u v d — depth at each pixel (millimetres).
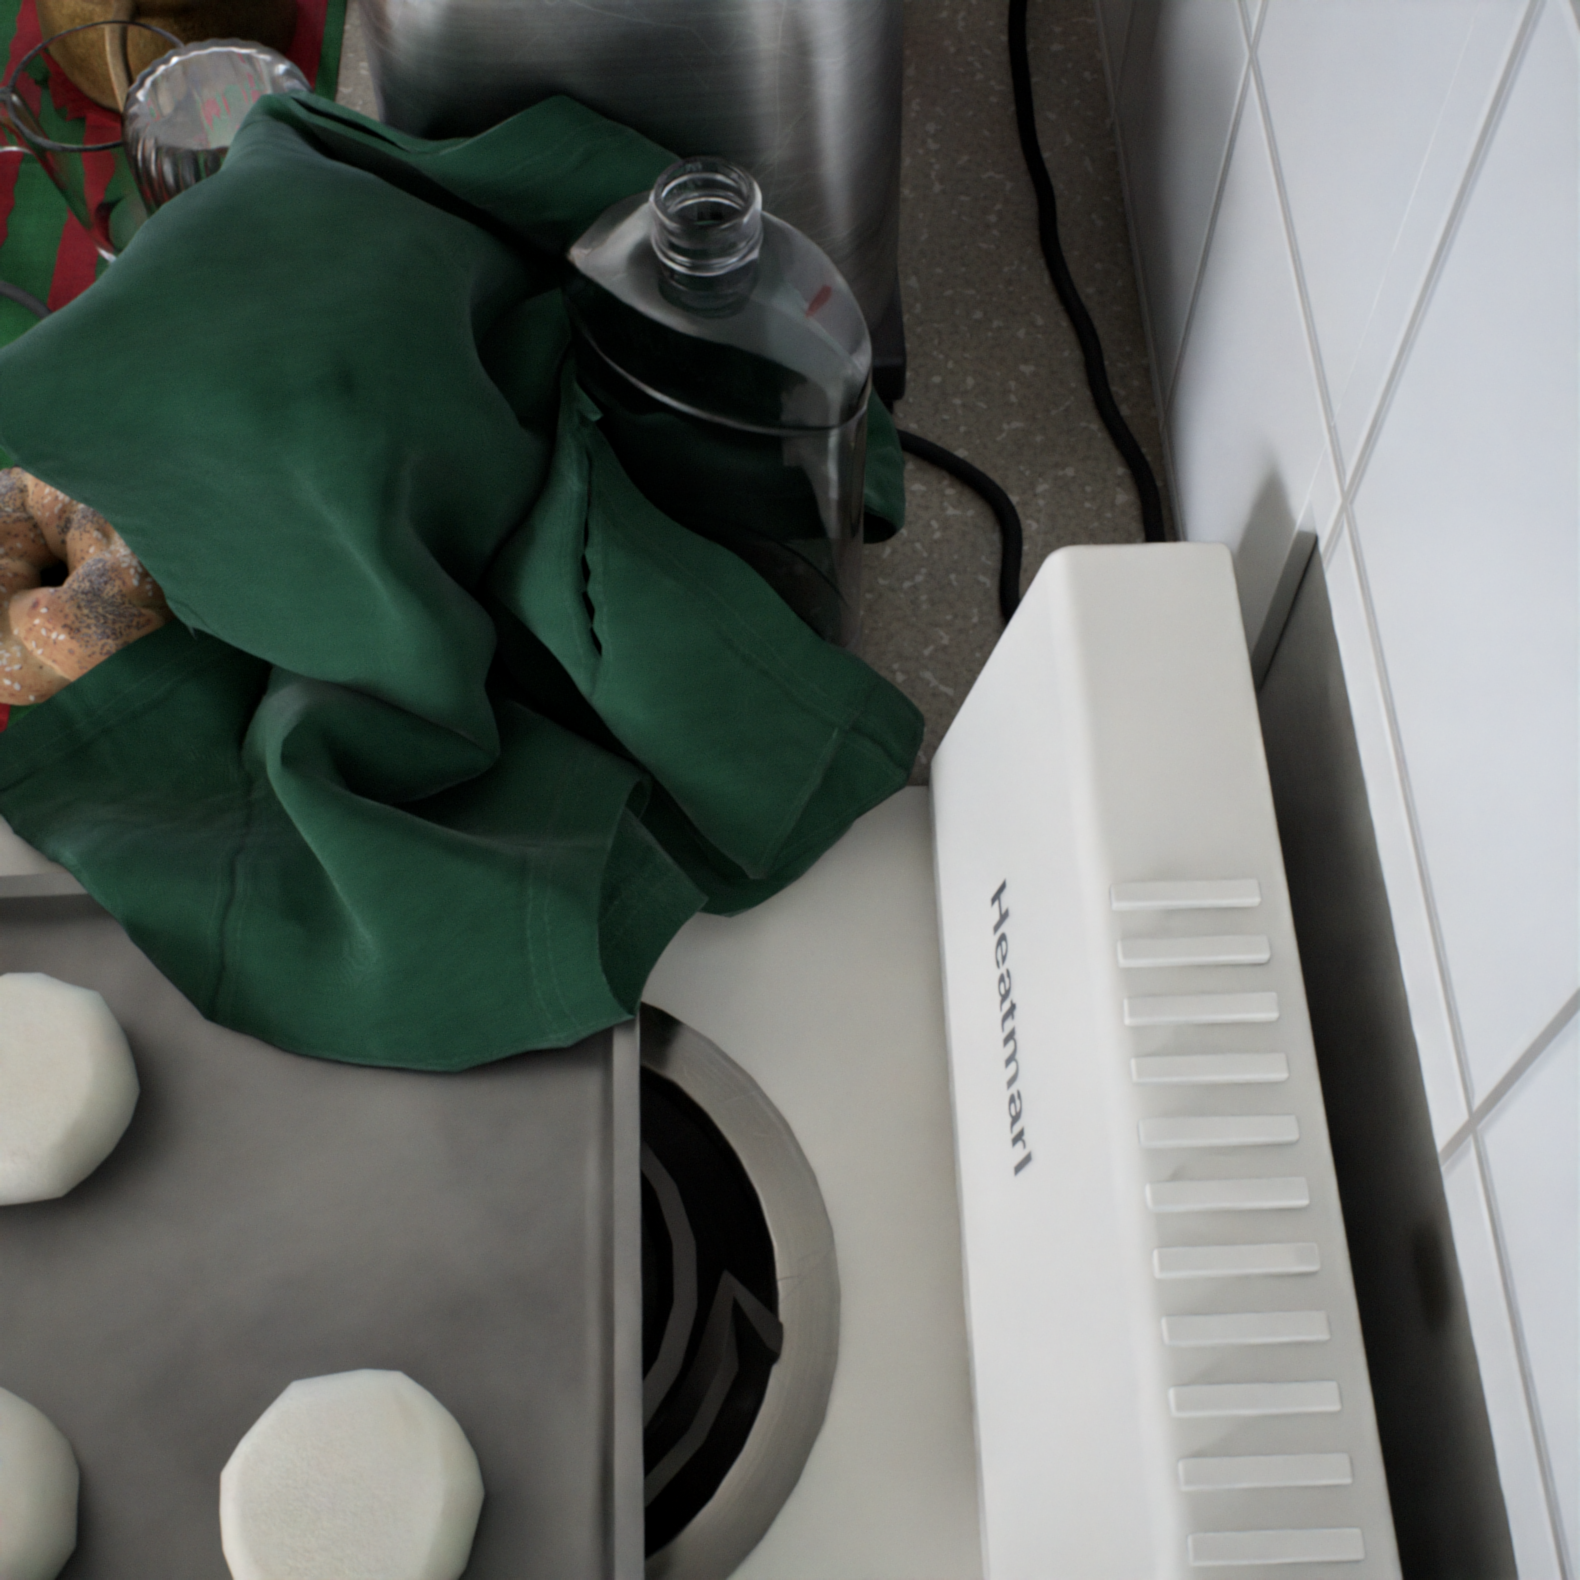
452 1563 465
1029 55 770
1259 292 532
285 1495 466
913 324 703
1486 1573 404
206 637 627
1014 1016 493
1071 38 774
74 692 614
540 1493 491
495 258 559
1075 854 460
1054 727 481
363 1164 533
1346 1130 498
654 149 557
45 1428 480
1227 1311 401
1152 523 651
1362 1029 481
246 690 623
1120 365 692
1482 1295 382
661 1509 517
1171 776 462
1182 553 493
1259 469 538
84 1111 516
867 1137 551
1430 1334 436
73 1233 525
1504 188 352
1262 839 454
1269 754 565
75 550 628
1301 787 532
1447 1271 423
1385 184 420
